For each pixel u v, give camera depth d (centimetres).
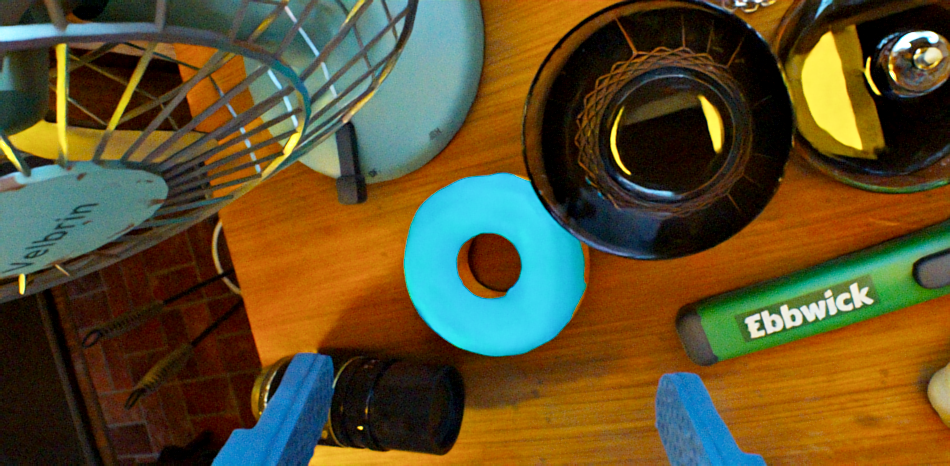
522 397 32.1
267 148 36.2
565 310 27.4
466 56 29.1
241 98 36.4
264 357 38.4
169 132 19.0
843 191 25.4
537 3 29.1
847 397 26.3
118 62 94.9
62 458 170.7
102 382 177.0
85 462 176.4
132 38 9.5
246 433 15.7
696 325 26.2
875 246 24.5
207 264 154.2
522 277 28.1
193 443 156.0
